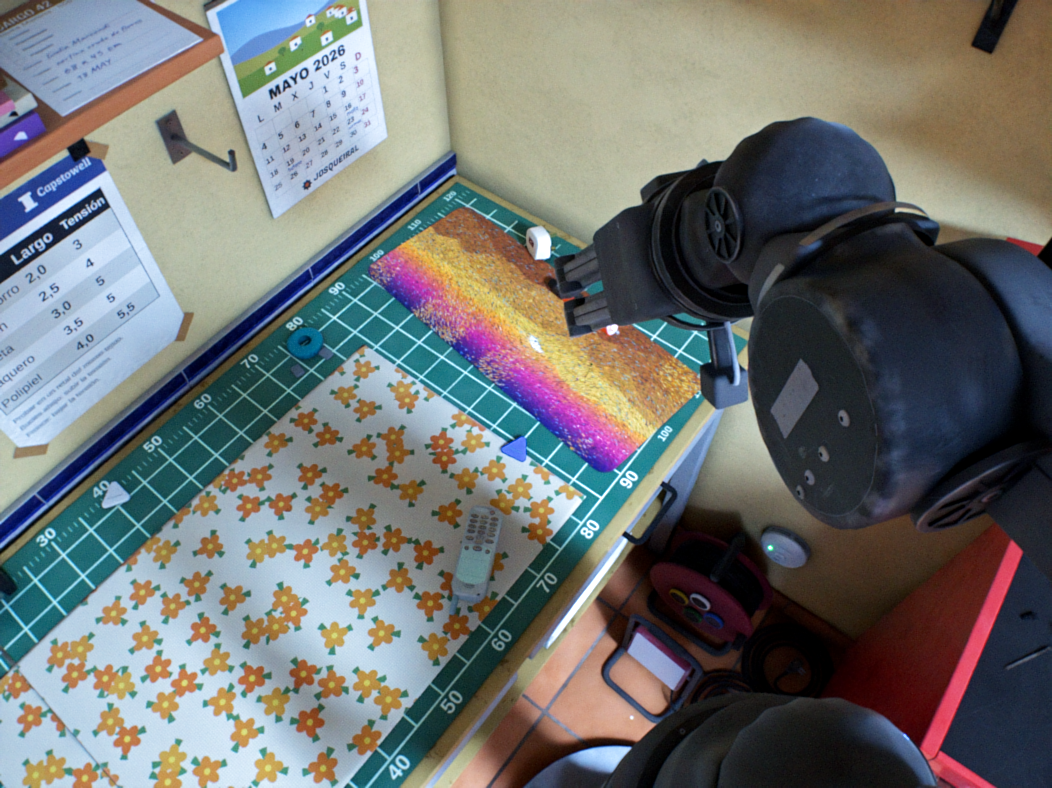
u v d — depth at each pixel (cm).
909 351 24.9
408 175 144.2
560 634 162.8
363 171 133.1
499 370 123.9
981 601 100.4
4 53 68.2
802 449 30.4
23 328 94.0
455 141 148.0
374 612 101.5
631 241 44.0
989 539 114.5
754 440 152.5
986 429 25.3
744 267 34.6
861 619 171.9
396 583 103.8
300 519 108.9
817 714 46.5
